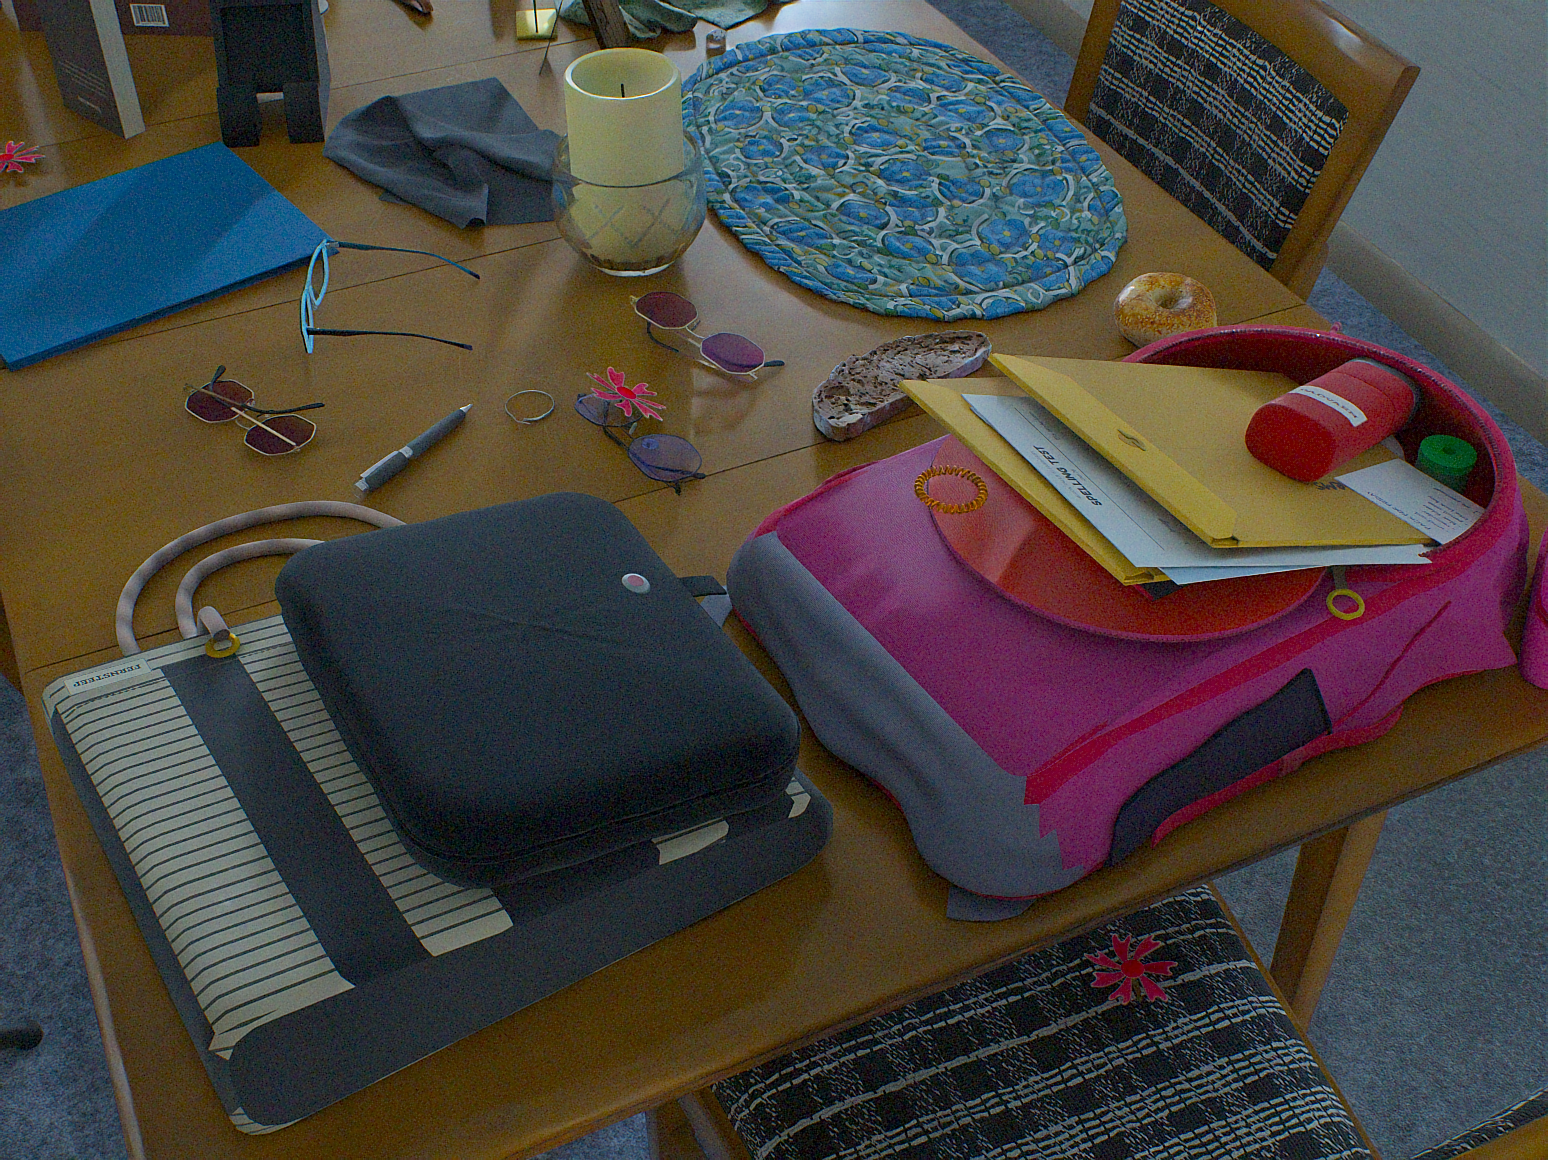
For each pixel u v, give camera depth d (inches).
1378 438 49.66
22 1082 71.76
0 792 83.22
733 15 77.46
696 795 38.41
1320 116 67.76
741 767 38.89
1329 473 48.01
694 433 55.34
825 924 41.41
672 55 74.79
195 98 71.81
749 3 78.25
